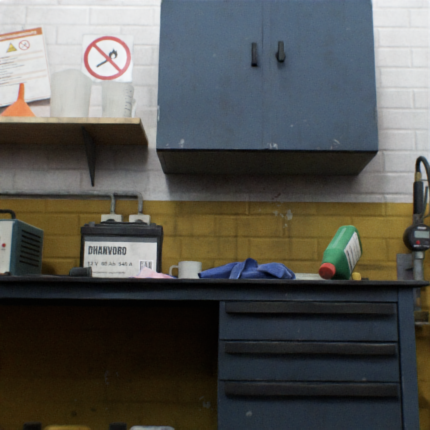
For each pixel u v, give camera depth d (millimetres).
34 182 2180
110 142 2172
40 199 2168
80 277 1484
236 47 1951
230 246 2134
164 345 2071
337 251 1536
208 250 2131
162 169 2122
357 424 1457
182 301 2023
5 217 2157
